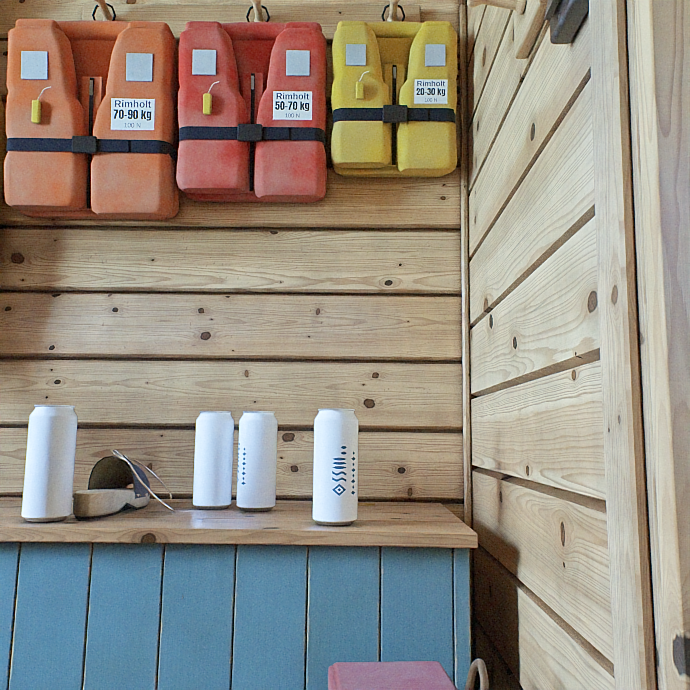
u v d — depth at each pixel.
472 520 1.323
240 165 1.341
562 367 0.787
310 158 1.338
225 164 1.339
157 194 1.337
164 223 1.431
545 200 0.828
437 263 1.405
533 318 0.877
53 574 0.947
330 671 0.811
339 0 1.487
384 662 0.831
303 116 1.338
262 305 1.400
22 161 1.342
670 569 0.492
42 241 1.429
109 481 1.233
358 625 0.929
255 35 1.416
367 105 1.341
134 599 0.940
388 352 1.382
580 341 0.692
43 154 1.345
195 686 0.923
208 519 1.025
